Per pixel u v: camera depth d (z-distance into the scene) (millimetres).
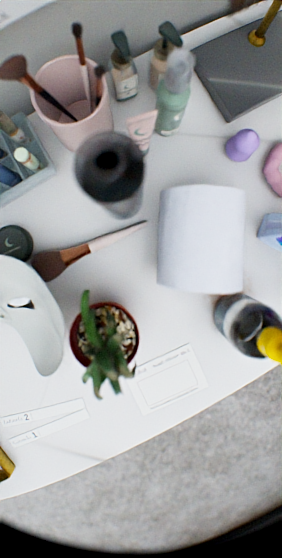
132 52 452
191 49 389
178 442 1116
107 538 1086
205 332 393
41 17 298
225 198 298
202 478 1107
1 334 392
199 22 460
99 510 1096
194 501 1100
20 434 384
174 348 392
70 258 373
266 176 392
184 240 302
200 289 292
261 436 1117
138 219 401
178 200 309
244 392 1128
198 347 392
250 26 390
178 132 408
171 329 393
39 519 1090
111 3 331
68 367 390
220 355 392
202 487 1104
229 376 390
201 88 411
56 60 305
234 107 383
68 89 368
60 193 403
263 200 403
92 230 400
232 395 1127
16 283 352
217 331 393
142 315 394
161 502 1100
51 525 1088
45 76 316
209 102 410
